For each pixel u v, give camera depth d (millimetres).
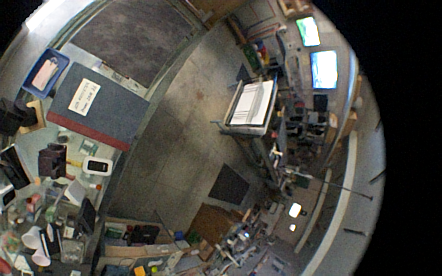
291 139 3327
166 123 1414
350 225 853
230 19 1213
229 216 1933
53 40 167
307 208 4954
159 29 322
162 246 967
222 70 1658
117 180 426
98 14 197
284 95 2485
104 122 327
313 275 1186
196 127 1675
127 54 307
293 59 1464
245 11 1122
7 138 174
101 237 734
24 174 210
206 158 1955
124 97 338
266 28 1236
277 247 3553
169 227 1933
